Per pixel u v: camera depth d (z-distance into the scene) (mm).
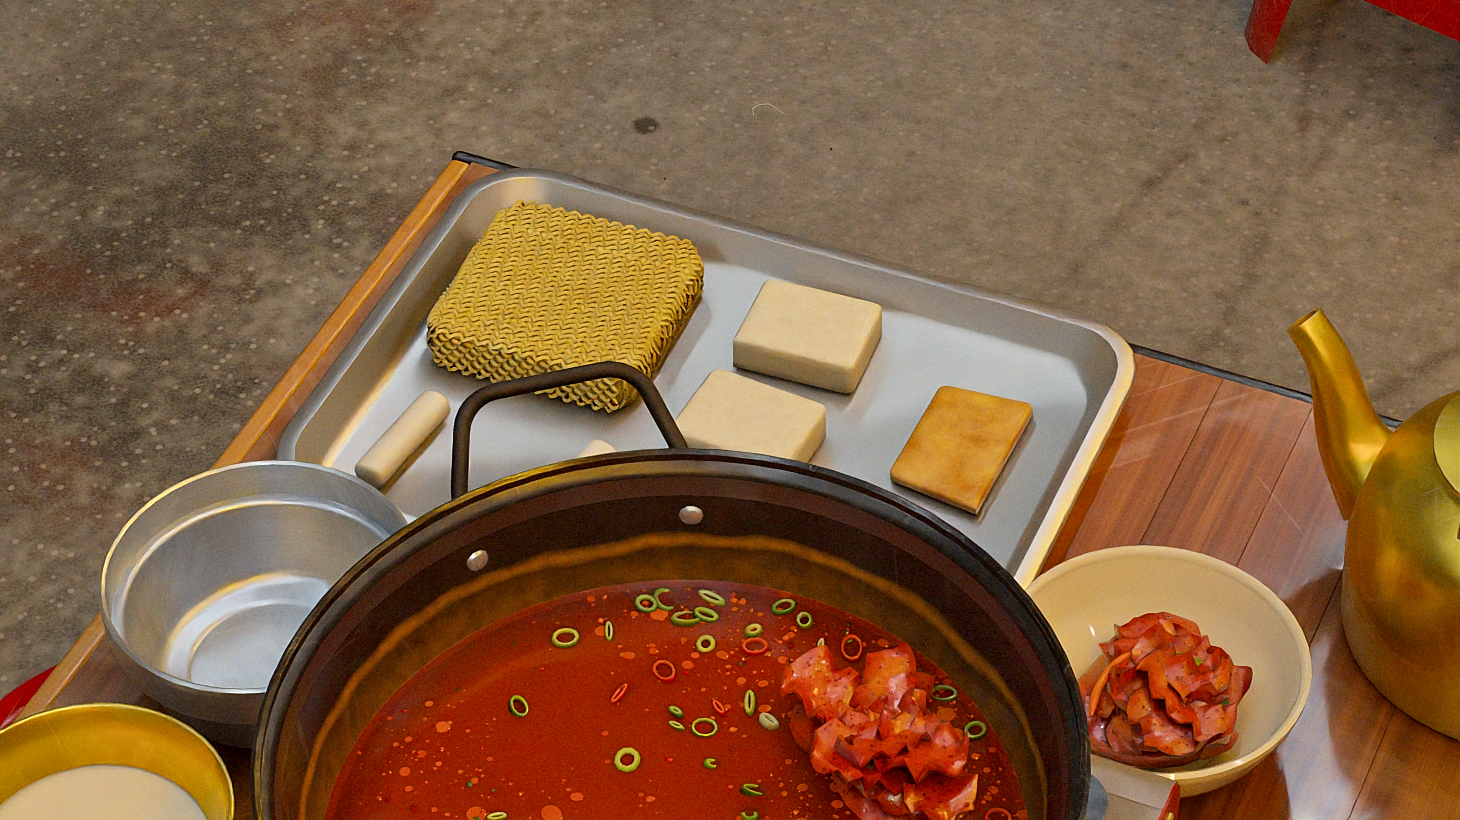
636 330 1562
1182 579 1440
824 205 2786
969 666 1254
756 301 1578
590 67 2915
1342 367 1440
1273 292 2705
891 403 1558
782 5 2970
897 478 1517
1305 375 2638
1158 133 2843
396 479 1528
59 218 2788
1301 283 2712
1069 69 2903
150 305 2713
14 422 2623
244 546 1471
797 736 1243
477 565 1270
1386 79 2888
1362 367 2644
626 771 1236
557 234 1608
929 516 1250
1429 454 1396
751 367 1569
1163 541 1499
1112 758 1397
